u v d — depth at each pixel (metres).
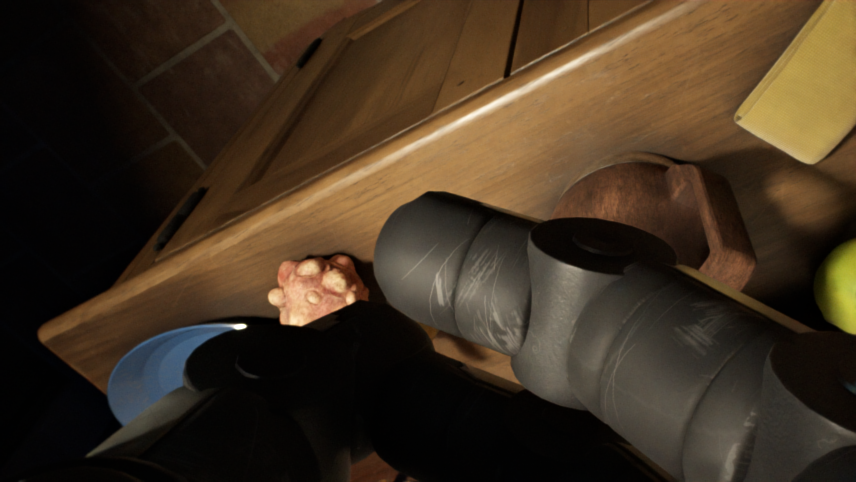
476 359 0.639
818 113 0.460
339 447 0.118
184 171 1.510
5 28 1.347
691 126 0.493
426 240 0.108
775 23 0.448
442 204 0.112
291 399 0.109
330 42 1.134
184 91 1.401
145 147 1.482
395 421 0.121
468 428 0.117
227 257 0.588
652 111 0.488
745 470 0.079
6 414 1.754
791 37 0.453
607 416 0.094
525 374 0.107
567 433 0.113
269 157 0.812
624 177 0.458
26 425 1.796
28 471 0.087
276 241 0.575
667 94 0.481
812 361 0.079
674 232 0.427
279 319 0.625
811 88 0.450
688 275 0.097
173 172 1.513
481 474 0.116
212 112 1.424
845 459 0.067
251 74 1.370
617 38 0.463
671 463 0.086
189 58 1.359
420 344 0.137
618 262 0.099
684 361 0.084
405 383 0.124
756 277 0.565
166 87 1.398
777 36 0.453
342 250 0.576
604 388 0.092
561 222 0.110
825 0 0.437
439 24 0.882
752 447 0.078
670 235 0.424
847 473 0.065
